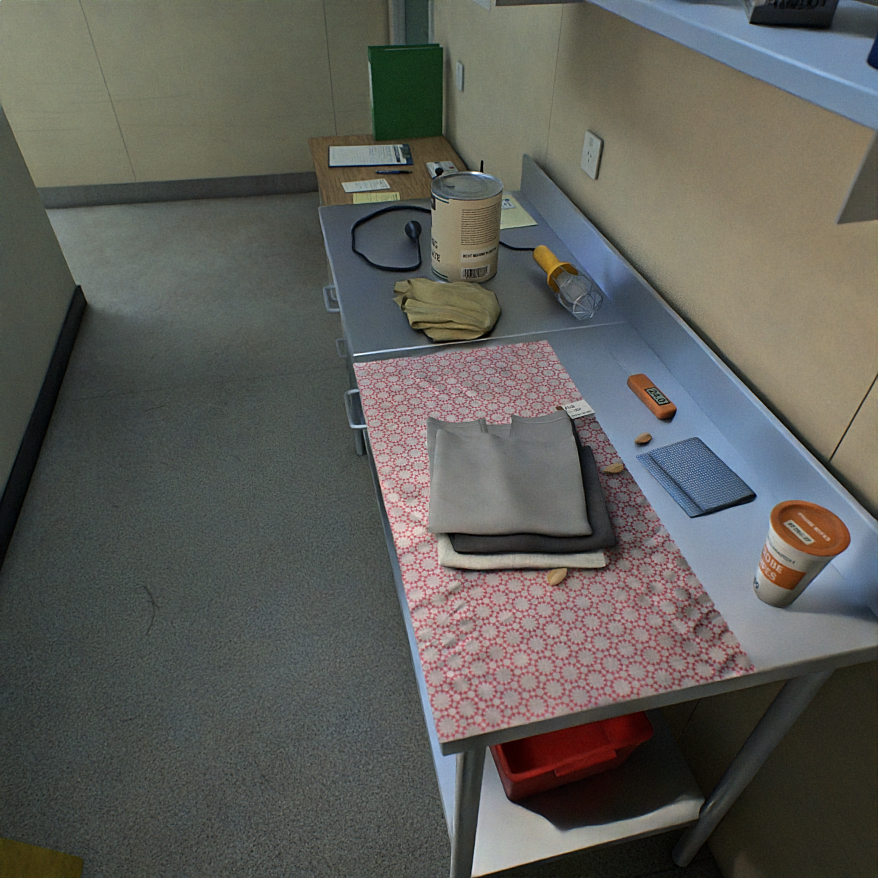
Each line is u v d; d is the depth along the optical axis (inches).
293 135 157.85
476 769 34.25
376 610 75.65
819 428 38.07
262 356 113.12
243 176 161.14
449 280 60.01
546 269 59.15
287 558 81.06
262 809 60.19
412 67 102.38
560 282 56.74
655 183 51.07
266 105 152.56
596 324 55.26
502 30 78.93
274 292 129.36
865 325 34.04
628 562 36.74
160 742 64.56
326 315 123.27
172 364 111.06
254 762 63.19
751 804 50.84
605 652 32.62
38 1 132.62
